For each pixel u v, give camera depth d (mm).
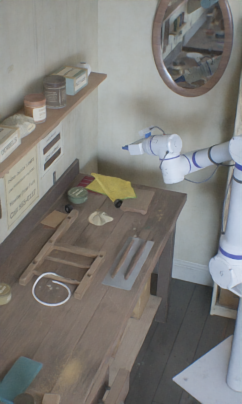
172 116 3544
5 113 2580
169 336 3639
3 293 2533
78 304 2562
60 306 2549
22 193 2883
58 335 2405
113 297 2604
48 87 2665
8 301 2559
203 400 3223
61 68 2925
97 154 3842
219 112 3435
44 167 3065
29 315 2499
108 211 3180
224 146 2747
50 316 2496
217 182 3658
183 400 3236
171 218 3134
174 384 3327
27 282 2669
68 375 2231
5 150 2289
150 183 3821
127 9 3320
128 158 3784
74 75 2847
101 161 3862
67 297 2587
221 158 2783
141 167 3785
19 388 2152
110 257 2844
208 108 3445
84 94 2861
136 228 3052
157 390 3290
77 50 3204
